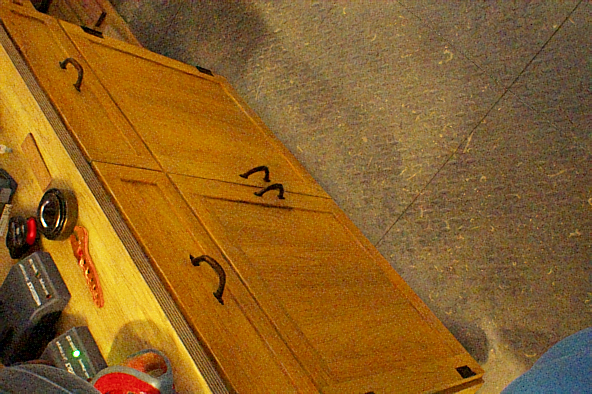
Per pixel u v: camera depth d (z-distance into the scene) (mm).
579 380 164
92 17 2251
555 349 191
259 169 1480
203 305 998
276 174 1636
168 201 1183
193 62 2262
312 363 1040
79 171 1077
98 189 1068
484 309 1544
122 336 969
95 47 1581
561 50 1480
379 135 1764
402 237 1696
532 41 1523
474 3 1621
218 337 946
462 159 1608
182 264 1054
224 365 903
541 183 1484
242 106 1890
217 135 1604
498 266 1531
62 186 1101
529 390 165
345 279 1386
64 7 2368
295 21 1984
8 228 1172
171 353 899
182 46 2305
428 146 1669
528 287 1484
